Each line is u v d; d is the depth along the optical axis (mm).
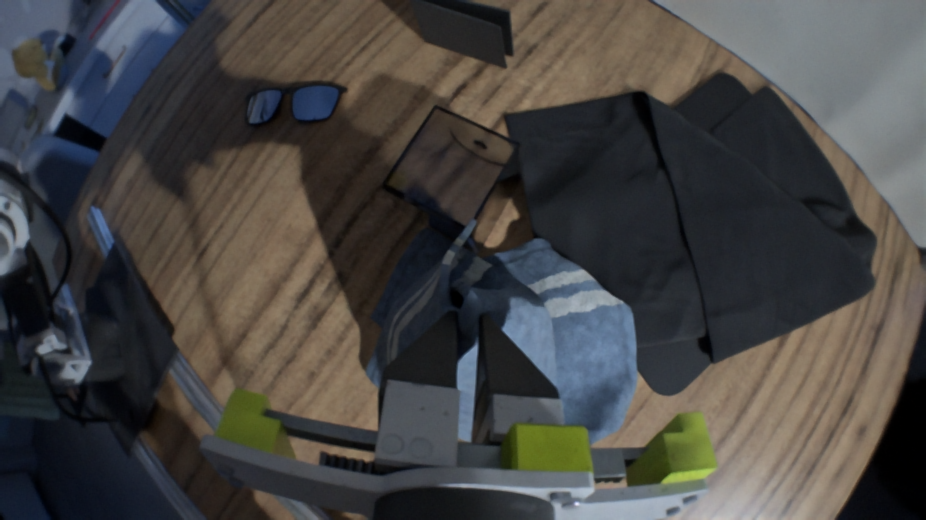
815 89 314
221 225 415
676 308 318
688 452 109
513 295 227
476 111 398
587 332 318
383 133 407
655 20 396
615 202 345
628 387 315
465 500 89
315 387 366
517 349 166
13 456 1077
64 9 683
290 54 451
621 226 344
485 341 168
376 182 397
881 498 730
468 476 93
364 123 413
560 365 323
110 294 386
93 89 722
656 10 399
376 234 387
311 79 436
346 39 442
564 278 327
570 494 94
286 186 411
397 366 143
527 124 386
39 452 1281
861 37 204
